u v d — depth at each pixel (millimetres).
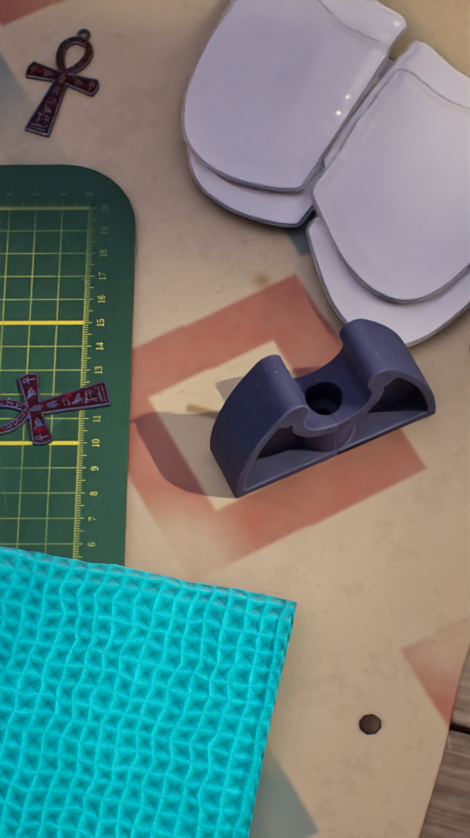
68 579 811
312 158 884
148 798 779
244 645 800
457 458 846
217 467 846
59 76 921
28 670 797
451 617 818
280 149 884
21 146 909
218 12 935
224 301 876
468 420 852
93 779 781
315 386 832
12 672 797
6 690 794
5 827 776
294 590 824
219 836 774
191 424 854
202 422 854
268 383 802
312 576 826
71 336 868
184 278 881
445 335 868
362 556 829
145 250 887
